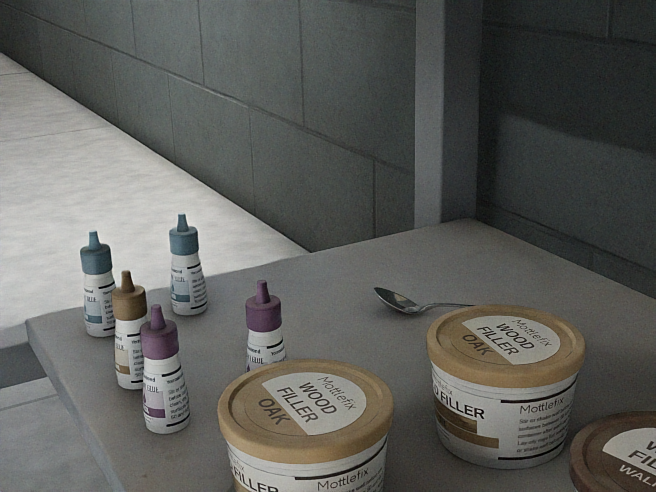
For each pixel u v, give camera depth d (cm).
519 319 60.0
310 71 135.1
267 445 46.9
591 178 88.7
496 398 54.0
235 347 72.6
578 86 87.7
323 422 49.0
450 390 55.8
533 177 96.1
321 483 47.7
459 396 55.4
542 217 96.1
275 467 47.4
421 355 70.4
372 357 70.3
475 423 55.4
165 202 174.3
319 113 135.2
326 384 52.8
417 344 72.1
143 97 208.7
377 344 72.3
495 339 57.5
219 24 161.6
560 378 53.7
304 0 132.4
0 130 234.1
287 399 51.4
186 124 187.0
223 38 161.3
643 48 79.9
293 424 48.9
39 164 202.4
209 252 149.0
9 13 327.4
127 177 190.8
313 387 52.5
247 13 150.4
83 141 220.7
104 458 59.4
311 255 90.6
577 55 87.0
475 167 98.6
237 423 49.0
